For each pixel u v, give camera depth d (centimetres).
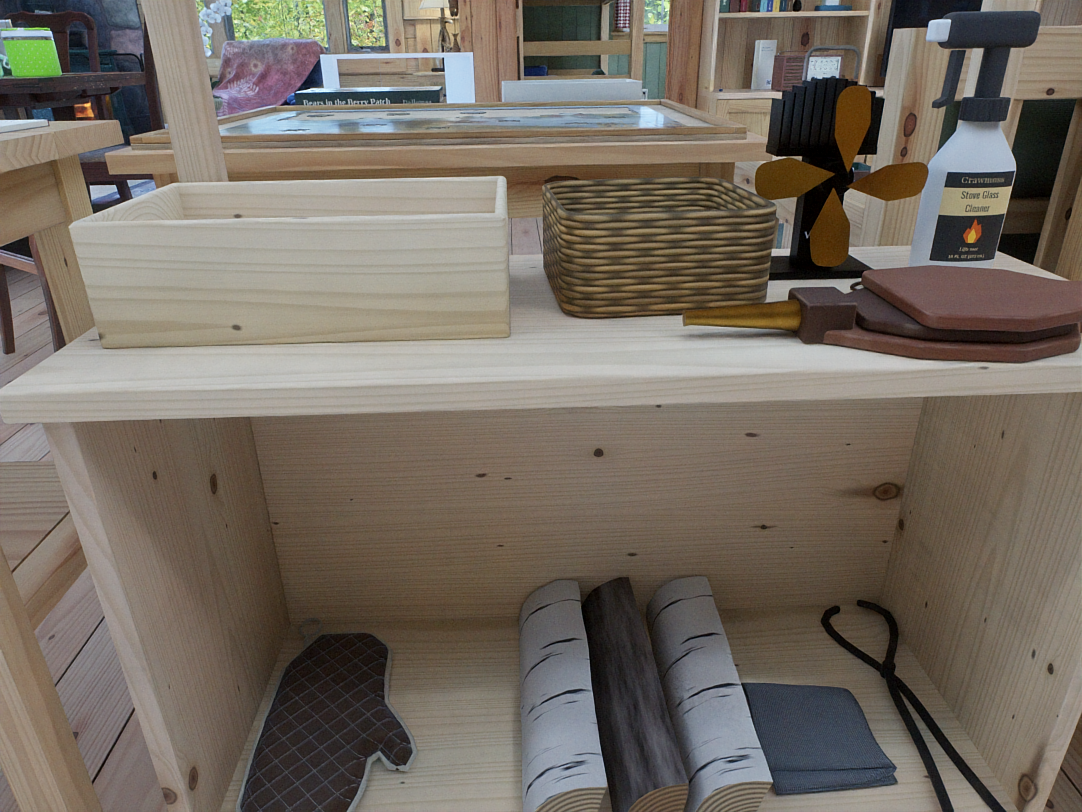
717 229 64.0
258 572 94.7
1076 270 93.0
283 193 75.2
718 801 76.5
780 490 100.4
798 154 74.8
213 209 75.6
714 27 380.6
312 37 636.6
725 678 87.5
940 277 63.9
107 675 112.3
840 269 77.2
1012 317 54.6
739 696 85.1
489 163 92.4
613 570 104.9
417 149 91.4
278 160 91.3
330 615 106.3
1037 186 107.5
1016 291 60.0
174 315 60.5
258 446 94.7
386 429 94.3
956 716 90.4
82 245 57.9
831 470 99.4
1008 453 79.3
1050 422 72.9
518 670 98.4
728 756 78.5
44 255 82.2
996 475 81.4
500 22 397.8
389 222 58.0
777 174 71.4
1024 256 121.2
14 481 92.4
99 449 59.7
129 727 103.6
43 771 74.3
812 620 106.2
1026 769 78.0
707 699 85.5
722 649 91.7
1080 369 56.2
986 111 70.7
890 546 104.9
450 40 629.6
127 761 98.6
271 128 107.0
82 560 80.8
